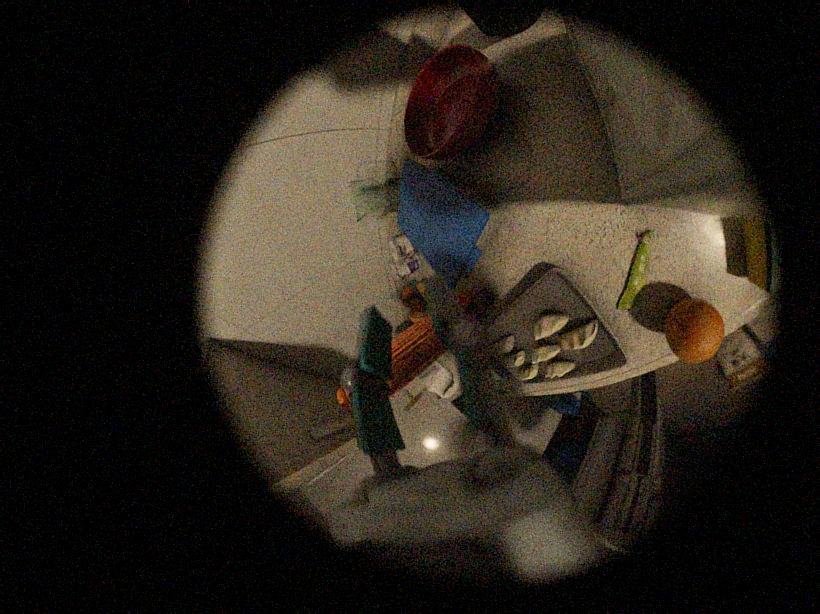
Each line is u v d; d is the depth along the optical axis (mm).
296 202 86
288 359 172
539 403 1184
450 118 106
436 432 780
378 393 53
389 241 260
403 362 168
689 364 420
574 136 72
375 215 253
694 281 56
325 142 65
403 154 181
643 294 103
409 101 74
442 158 123
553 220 135
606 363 157
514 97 69
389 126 121
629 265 104
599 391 1191
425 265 355
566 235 135
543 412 1132
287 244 105
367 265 328
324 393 280
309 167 72
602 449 911
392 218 285
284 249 103
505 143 112
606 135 55
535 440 929
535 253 169
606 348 156
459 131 83
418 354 184
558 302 178
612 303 133
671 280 75
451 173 173
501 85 62
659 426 198
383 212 266
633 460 166
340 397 104
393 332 704
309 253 159
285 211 76
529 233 160
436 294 74
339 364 424
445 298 72
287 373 155
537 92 56
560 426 1273
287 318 153
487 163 138
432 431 775
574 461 1510
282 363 151
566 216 125
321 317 259
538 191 127
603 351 161
